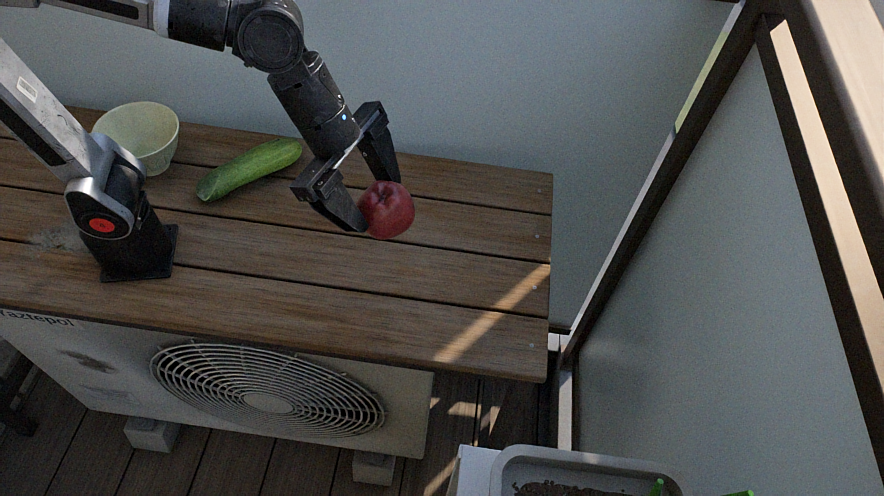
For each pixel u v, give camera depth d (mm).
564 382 1440
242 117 1004
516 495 522
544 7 772
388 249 852
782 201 592
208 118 1016
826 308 498
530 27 798
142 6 503
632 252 1064
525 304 815
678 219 871
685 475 724
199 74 939
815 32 521
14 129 594
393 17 812
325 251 843
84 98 1015
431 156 965
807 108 580
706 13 751
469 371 766
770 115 641
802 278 539
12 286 779
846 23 526
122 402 1252
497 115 929
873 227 410
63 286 783
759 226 631
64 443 1377
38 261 803
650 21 769
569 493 526
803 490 494
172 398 1189
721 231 721
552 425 1436
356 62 881
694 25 766
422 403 1036
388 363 796
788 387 536
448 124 957
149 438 1334
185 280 801
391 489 1367
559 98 887
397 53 859
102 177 677
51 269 797
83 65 955
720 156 755
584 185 1032
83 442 1381
